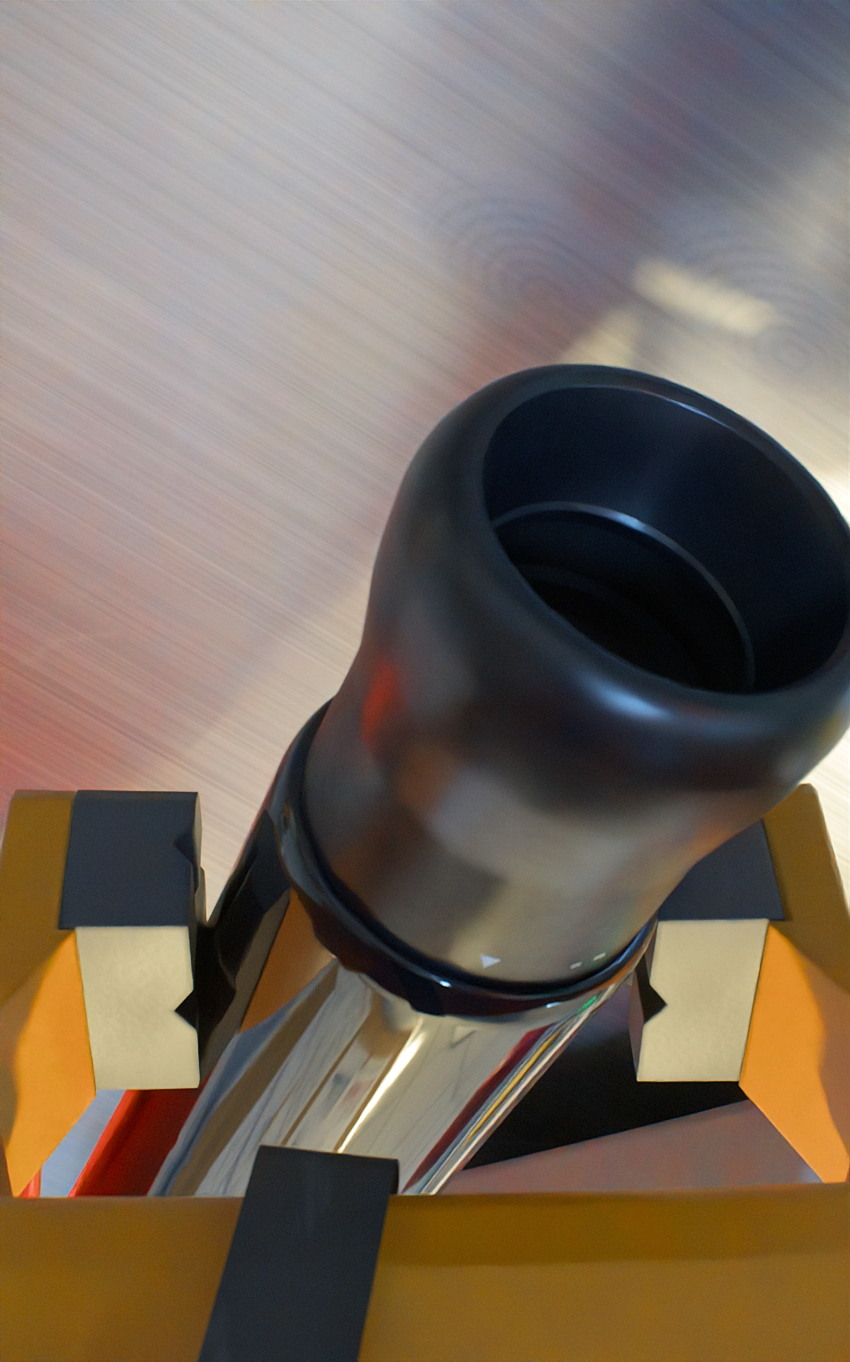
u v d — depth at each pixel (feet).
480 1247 0.385
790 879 0.508
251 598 0.727
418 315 0.562
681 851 0.414
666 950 0.503
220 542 0.702
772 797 0.407
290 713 0.792
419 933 0.446
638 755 0.383
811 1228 0.391
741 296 0.511
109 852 0.508
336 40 0.483
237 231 0.558
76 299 0.611
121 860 0.506
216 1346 0.351
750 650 0.441
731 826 0.411
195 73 0.509
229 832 0.912
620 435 0.442
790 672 0.423
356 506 0.654
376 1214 0.386
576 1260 0.382
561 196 0.503
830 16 0.426
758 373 0.533
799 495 0.435
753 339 0.523
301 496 0.660
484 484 0.423
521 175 0.501
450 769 0.407
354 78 0.492
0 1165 0.438
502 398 0.414
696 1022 0.520
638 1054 0.530
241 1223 0.381
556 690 0.380
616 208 0.500
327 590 0.704
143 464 0.677
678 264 0.509
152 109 0.527
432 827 0.425
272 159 0.528
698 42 0.445
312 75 0.496
